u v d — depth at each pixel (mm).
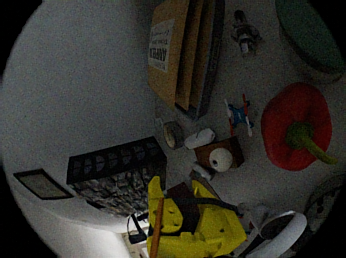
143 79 448
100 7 177
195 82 204
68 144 373
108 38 276
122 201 608
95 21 205
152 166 533
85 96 341
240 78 144
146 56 397
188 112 240
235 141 169
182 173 412
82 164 391
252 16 81
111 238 1529
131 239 727
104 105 410
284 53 71
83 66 279
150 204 60
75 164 404
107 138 497
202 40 156
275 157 65
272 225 57
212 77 176
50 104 247
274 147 66
